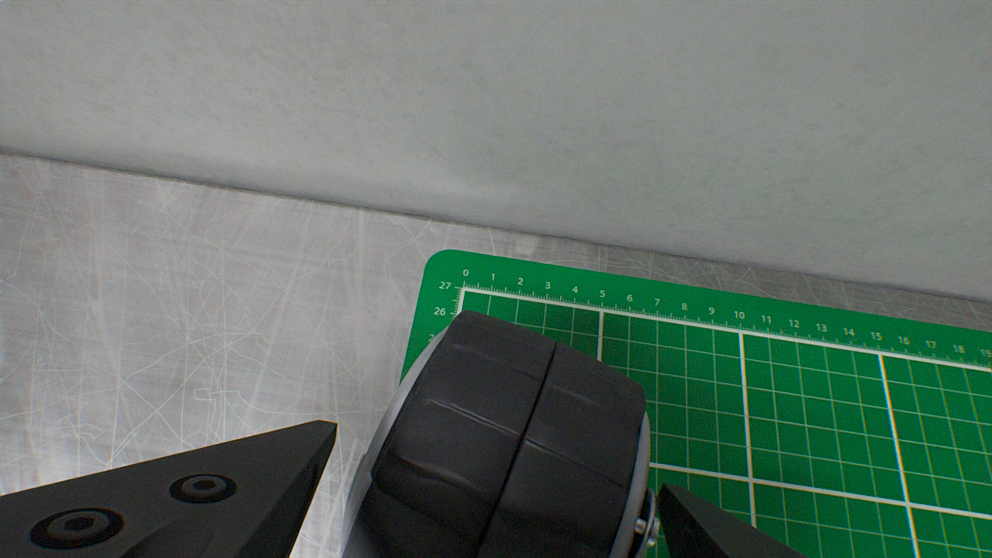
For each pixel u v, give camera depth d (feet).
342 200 0.675
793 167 0.502
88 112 0.581
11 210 0.620
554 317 0.593
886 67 0.391
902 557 0.509
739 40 0.388
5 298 0.575
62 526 0.188
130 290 0.588
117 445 0.519
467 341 0.334
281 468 0.269
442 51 0.435
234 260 0.611
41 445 0.514
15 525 0.186
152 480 0.233
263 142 0.586
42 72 0.531
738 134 0.473
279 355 0.567
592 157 0.530
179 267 0.603
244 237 0.625
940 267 0.621
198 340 0.568
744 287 0.639
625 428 0.315
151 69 0.504
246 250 0.618
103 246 0.608
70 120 0.600
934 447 0.557
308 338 0.577
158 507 0.214
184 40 0.465
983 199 0.505
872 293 0.646
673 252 0.677
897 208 0.535
